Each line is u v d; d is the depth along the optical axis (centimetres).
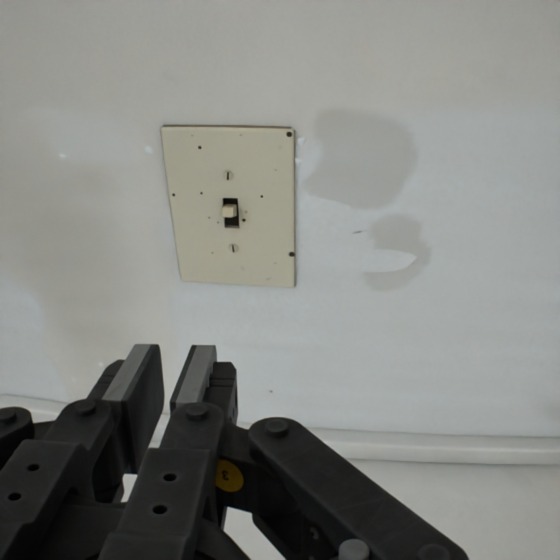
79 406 13.0
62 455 10.5
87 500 10.3
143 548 7.9
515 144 36.5
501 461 53.7
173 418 12.9
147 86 37.1
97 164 41.1
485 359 48.1
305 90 36.3
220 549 9.1
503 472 53.4
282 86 36.3
